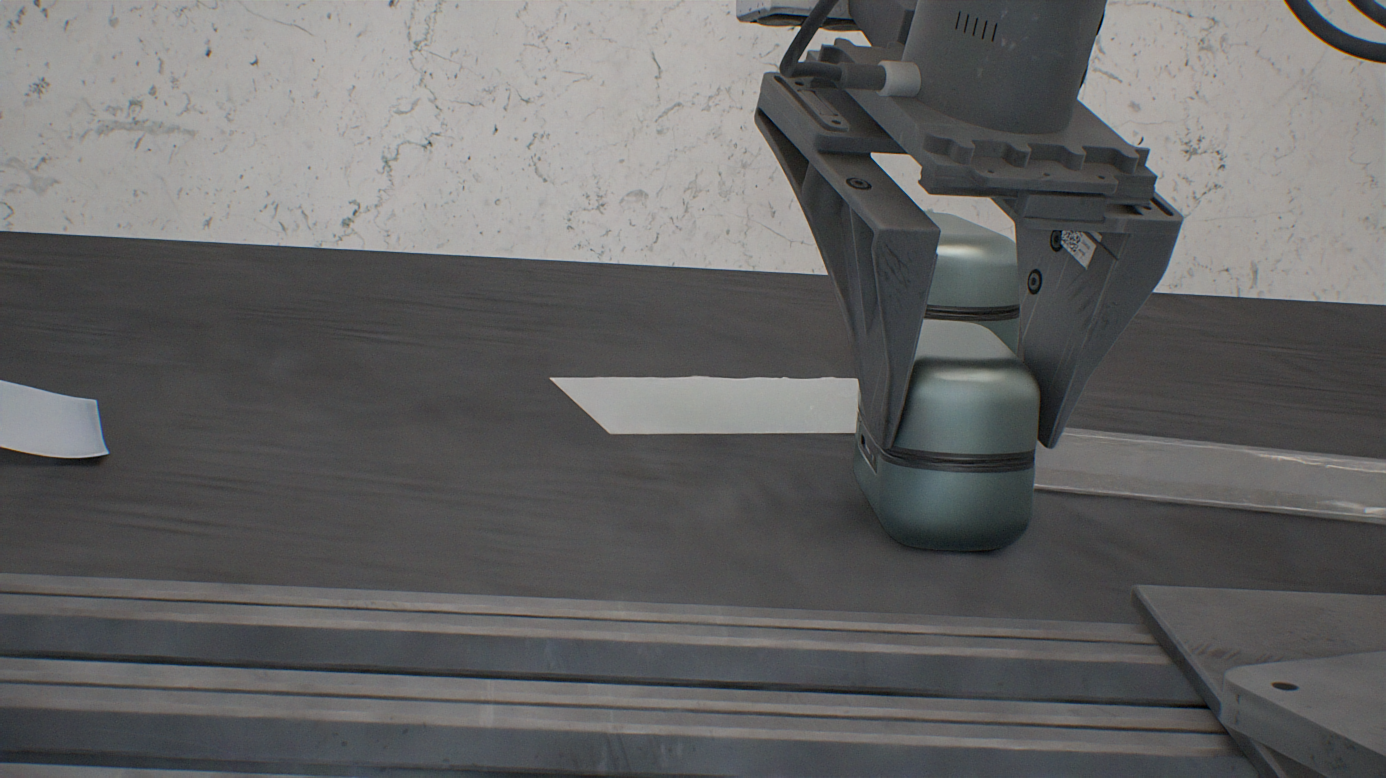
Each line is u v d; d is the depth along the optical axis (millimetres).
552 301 1277
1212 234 1418
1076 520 918
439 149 1386
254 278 1288
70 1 1360
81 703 576
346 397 1038
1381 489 994
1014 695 659
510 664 649
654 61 1383
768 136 881
